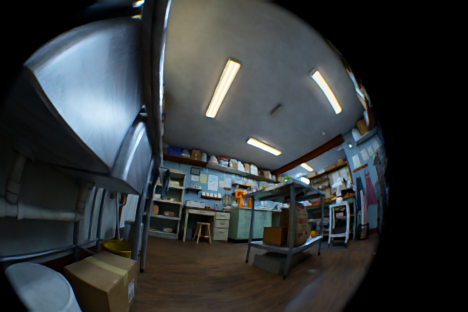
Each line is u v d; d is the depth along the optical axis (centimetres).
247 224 242.0
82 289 15.9
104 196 83.5
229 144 277.2
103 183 39.0
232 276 78.7
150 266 88.4
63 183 43.3
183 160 314.8
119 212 136.8
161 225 275.7
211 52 80.8
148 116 37.5
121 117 20.5
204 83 133.3
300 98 92.7
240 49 65.6
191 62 100.4
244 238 231.8
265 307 28.9
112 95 14.2
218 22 33.9
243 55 73.1
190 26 44.9
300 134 164.7
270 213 260.8
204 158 317.5
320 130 121.0
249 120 187.0
